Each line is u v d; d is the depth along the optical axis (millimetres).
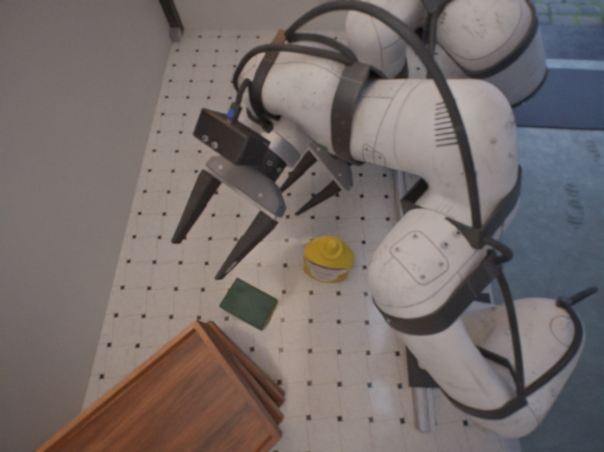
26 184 466
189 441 391
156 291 671
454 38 353
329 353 625
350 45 403
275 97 307
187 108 845
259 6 883
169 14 889
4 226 434
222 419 399
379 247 284
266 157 388
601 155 1646
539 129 1708
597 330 1340
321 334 638
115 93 672
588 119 1723
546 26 1985
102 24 626
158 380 415
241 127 326
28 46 464
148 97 808
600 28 1975
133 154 746
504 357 322
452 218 263
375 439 572
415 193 316
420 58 191
